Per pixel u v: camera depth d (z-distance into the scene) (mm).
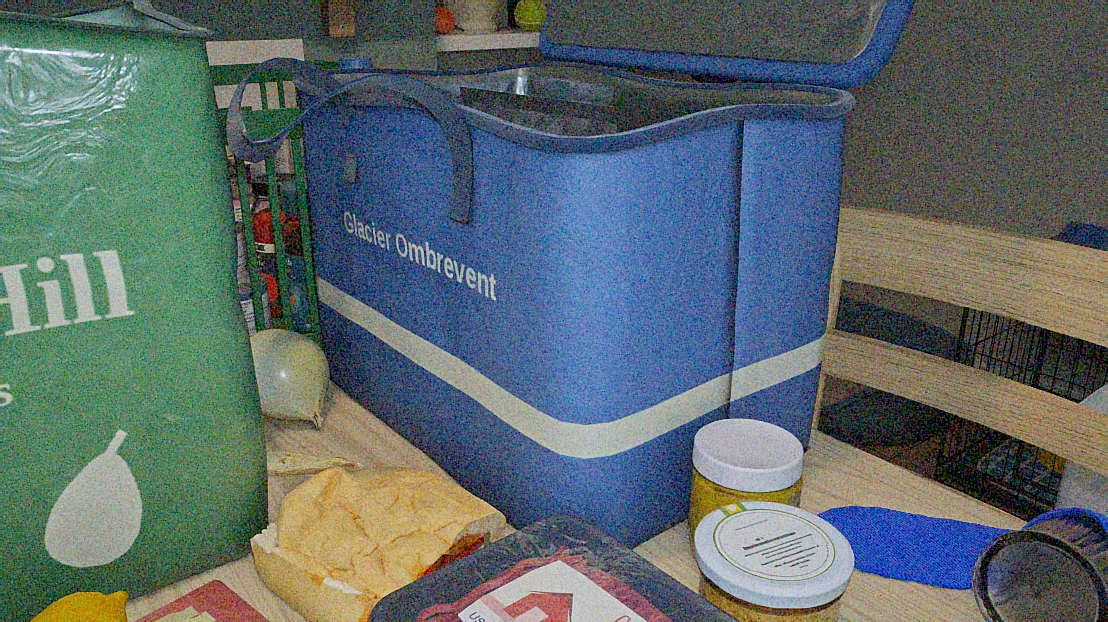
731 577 441
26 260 435
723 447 534
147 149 452
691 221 514
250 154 533
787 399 632
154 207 462
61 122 428
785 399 631
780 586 433
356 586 491
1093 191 2084
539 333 511
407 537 522
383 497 560
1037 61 2123
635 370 514
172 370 491
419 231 605
